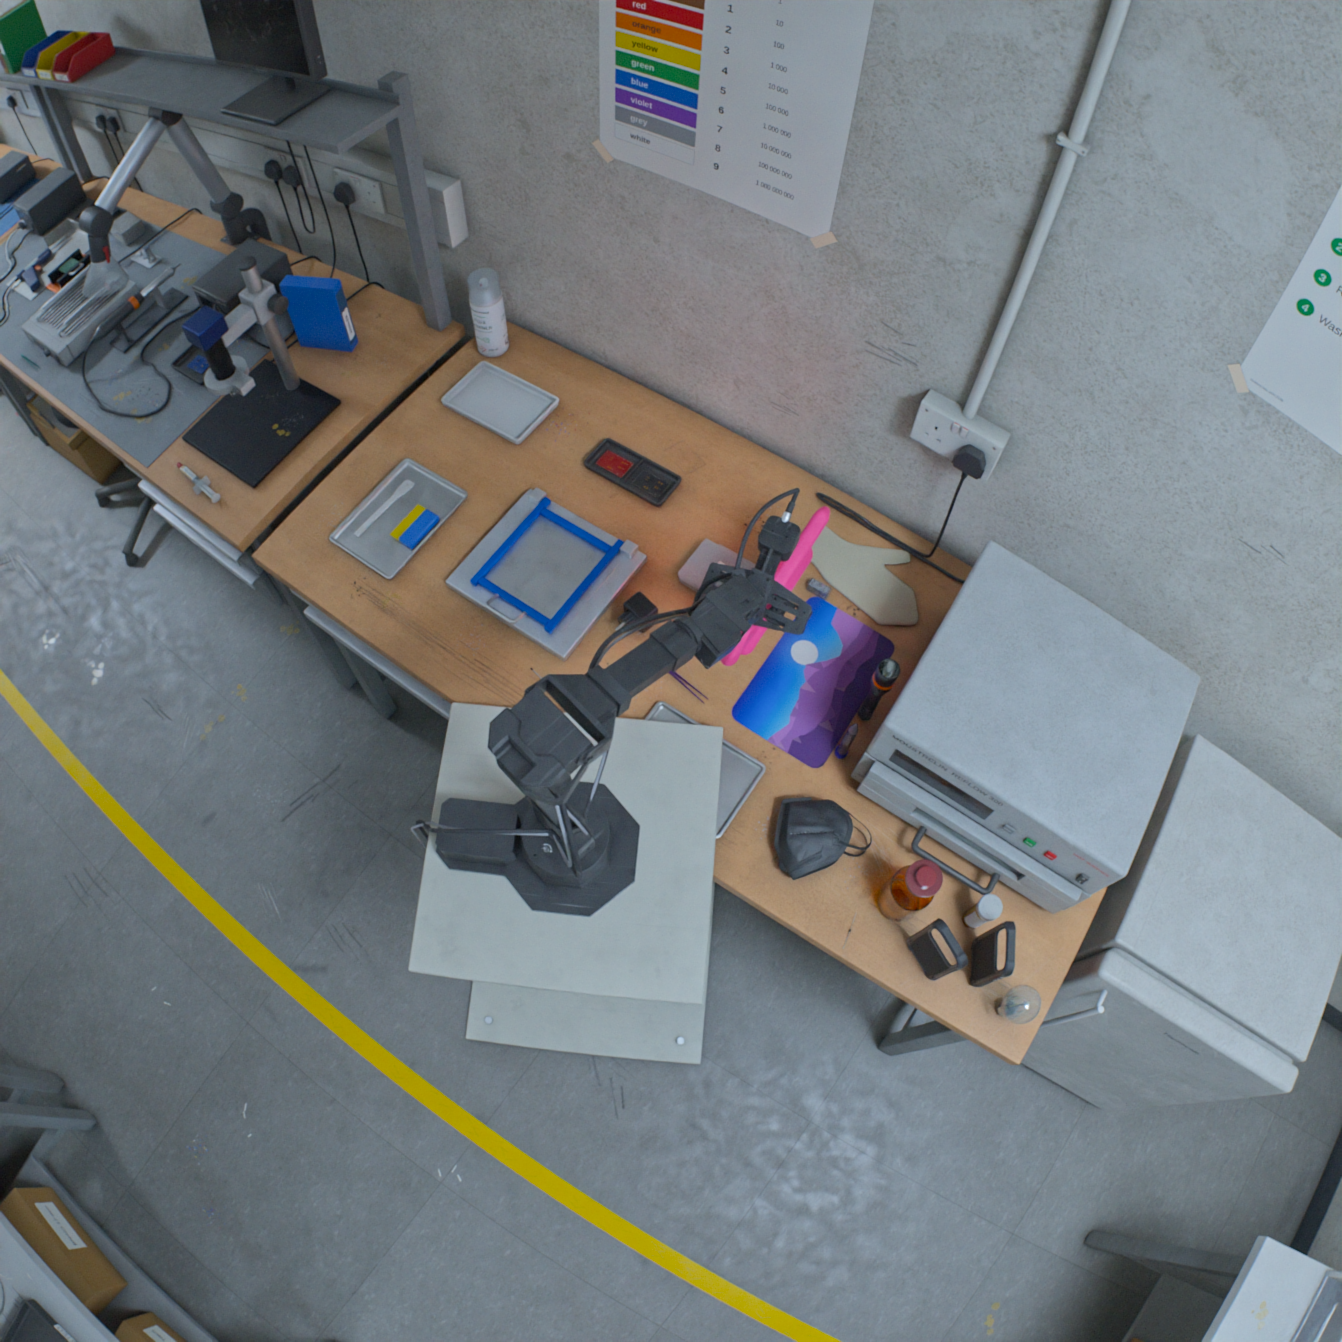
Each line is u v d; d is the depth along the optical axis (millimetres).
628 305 1657
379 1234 1819
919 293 1251
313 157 1699
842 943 1365
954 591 1629
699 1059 2016
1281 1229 1759
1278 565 1177
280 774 2296
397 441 1752
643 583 1621
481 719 1466
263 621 2484
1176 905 1363
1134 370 1112
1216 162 791
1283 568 1174
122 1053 1958
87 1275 1408
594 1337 1731
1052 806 1214
